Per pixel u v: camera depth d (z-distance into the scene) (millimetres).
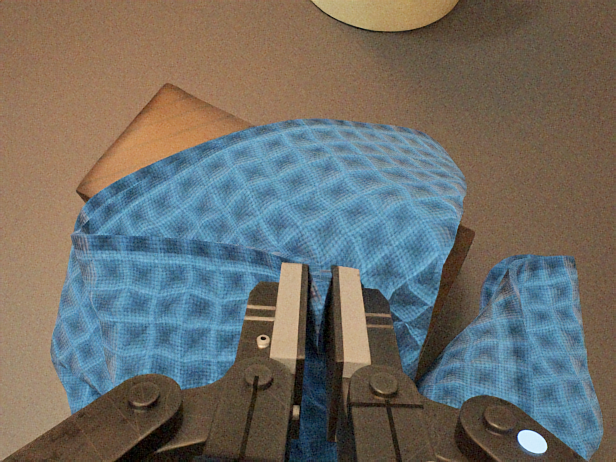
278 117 227
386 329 110
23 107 224
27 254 195
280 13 255
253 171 146
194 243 140
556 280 183
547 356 171
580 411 159
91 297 142
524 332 149
